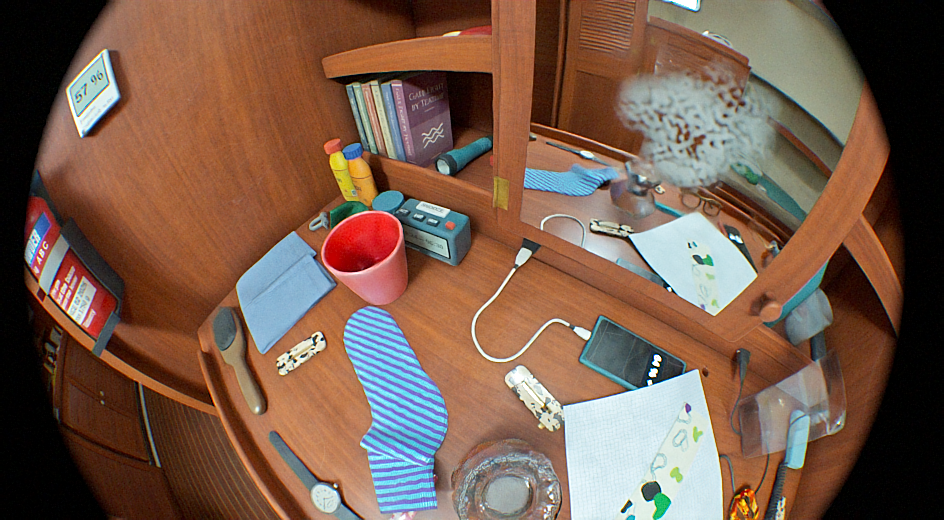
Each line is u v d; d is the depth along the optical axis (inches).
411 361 11.51
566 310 12.82
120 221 5.57
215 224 12.25
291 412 9.76
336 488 7.60
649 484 6.61
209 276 12.85
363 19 13.60
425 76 14.10
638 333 11.49
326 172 18.77
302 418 9.63
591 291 13.40
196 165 9.56
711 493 4.94
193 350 12.40
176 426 27.41
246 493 23.20
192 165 9.31
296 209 17.82
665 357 10.06
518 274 14.48
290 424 9.36
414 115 15.18
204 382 13.56
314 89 14.24
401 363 11.46
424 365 11.49
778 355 6.51
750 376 8.21
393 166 17.41
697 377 9.17
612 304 12.76
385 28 15.55
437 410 10.02
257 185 14.11
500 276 14.47
